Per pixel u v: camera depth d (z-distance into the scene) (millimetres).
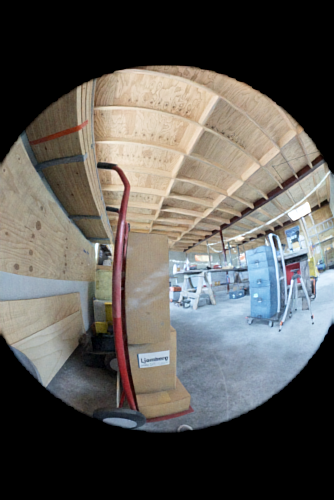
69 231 987
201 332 1145
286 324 632
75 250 1145
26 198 317
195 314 1937
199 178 2351
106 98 554
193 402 219
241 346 653
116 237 318
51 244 658
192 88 505
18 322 161
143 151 1673
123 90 495
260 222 4024
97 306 1072
